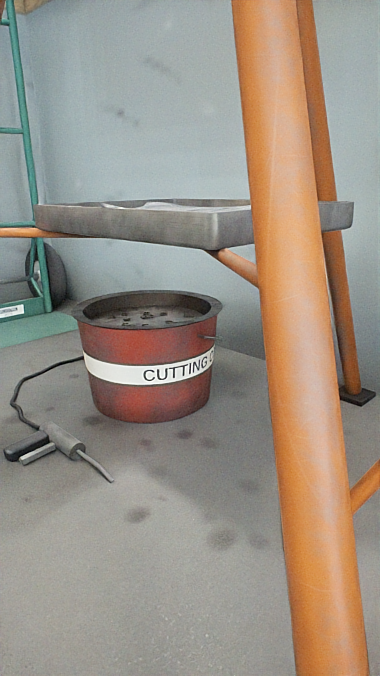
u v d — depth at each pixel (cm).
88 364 91.7
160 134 128.6
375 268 94.1
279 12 22.5
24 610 50.8
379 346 97.6
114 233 44.0
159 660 45.3
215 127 114.4
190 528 62.6
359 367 102.2
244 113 23.4
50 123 167.1
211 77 111.6
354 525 62.7
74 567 56.4
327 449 20.8
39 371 114.1
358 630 20.4
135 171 140.0
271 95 22.2
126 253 153.4
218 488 70.7
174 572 55.5
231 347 129.1
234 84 107.4
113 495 69.4
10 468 76.4
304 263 21.4
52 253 165.5
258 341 121.4
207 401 99.0
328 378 21.3
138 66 128.3
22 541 60.7
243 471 74.8
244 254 117.6
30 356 126.7
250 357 123.7
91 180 157.5
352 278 98.2
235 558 57.4
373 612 50.0
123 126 138.9
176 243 38.2
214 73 110.7
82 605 51.3
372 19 83.3
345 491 21.1
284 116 22.0
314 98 63.5
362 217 93.5
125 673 44.1
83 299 180.8
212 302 98.3
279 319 21.6
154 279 146.2
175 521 63.9
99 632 48.2
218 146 115.2
